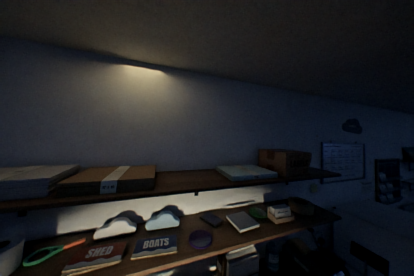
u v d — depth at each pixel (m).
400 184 1.485
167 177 0.602
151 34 0.489
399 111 1.595
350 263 0.935
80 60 0.602
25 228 0.523
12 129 0.522
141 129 0.672
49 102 0.561
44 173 0.428
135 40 0.524
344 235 0.977
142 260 0.460
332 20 0.403
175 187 0.494
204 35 0.484
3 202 0.355
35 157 0.540
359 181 1.272
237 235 0.591
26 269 0.417
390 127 1.513
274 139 0.952
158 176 0.611
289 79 0.826
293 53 0.569
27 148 0.534
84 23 0.450
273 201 0.914
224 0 0.355
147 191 0.452
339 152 1.179
